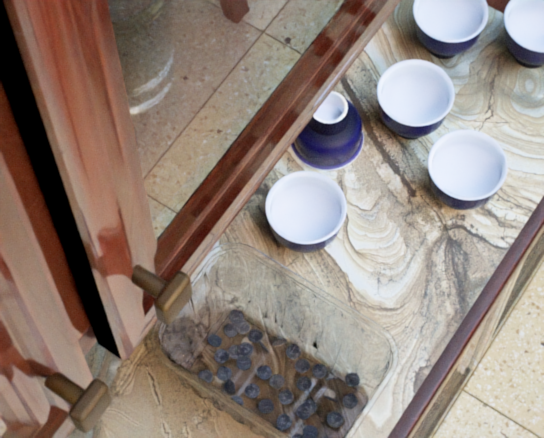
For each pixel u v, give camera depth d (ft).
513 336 5.607
